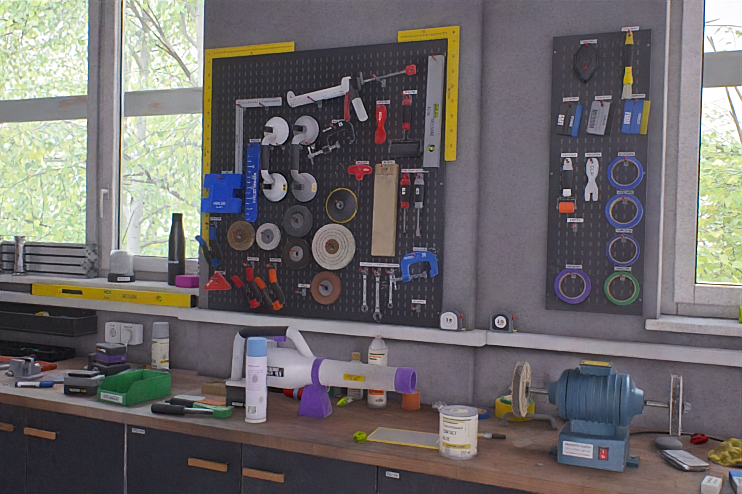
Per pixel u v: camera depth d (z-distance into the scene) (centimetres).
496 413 238.0
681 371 224.7
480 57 247.1
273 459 212.2
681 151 236.8
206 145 287.1
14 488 255.3
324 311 266.1
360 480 201.0
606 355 233.7
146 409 236.8
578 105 233.0
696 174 235.1
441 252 247.7
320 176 266.0
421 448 201.9
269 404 246.8
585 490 175.1
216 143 284.4
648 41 225.8
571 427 194.9
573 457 191.2
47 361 307.8
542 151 241.0
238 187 276.0
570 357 238.2
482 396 250.4
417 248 251.1
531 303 243.1
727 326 216.8
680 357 219.6
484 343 242.0
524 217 243.7
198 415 230.9
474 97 243.9
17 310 339.6
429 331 245.7
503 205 246.5
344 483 203.0
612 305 231.2
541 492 179.3
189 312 285.7
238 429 216.4
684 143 236.4
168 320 304.5
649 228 227.9
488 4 247.7
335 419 229.8
